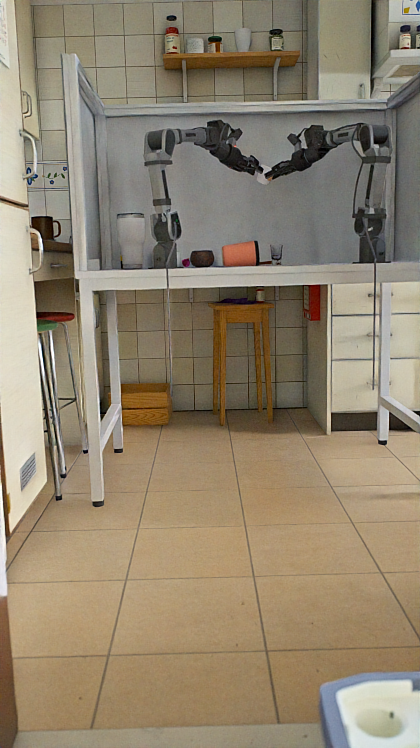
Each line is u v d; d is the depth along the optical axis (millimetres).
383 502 2205
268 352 3272
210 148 2331
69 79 2007
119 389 2816
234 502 2240
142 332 3557
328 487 2363
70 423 2980
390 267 2112
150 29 3309
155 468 2633
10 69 1873
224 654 1375
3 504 1733
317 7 3008
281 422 3327
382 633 1436
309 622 1487
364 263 2154
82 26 3303
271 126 2708
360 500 2228
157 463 2700
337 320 2974
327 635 1434
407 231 2593
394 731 863
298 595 1608
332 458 2704
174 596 1619
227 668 1327
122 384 3574
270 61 3244
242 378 3603
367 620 1489
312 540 1921
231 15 3301
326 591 1624
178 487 2404
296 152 2432
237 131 2405
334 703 849
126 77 3345
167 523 2074
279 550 1861
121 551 1881
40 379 2119
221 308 3187
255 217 2762
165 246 2127
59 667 1345
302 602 1575
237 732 1146
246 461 2695
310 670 1314
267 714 1190
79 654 1388
